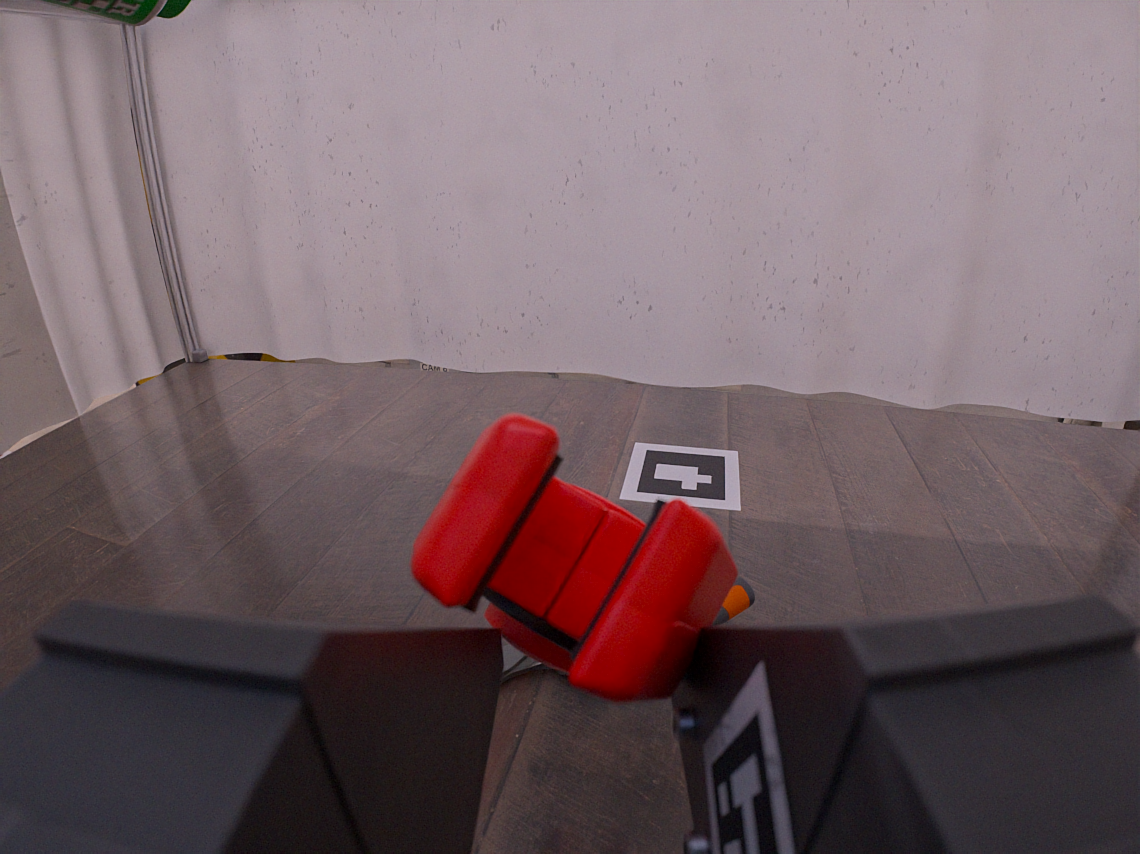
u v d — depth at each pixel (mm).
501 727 271
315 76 612
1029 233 506
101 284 668
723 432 560
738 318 632
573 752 257
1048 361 548
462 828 73
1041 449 500
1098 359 525
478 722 91
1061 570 339
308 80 615
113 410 660
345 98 623
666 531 67
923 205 517
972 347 575
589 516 113
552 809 229
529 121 587
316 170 666
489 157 611
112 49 617
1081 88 424
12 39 480
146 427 607
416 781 55
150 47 638
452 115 593
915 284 553
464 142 604
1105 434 522
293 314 776
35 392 596
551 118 582
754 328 639
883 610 329
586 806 230
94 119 612
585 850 210
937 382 582
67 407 632
